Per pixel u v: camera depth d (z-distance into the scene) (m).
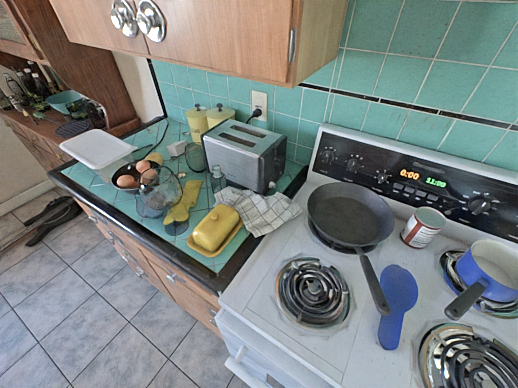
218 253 0.660
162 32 0.576
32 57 1.055
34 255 1.717
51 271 1.625
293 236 0.723
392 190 0.744
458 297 0.480
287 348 0.509
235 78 0.904
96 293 1.512
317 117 0.817
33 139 1.512
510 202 0.601
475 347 0.551
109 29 0.682
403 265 0.650
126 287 1.539
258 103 0.908
